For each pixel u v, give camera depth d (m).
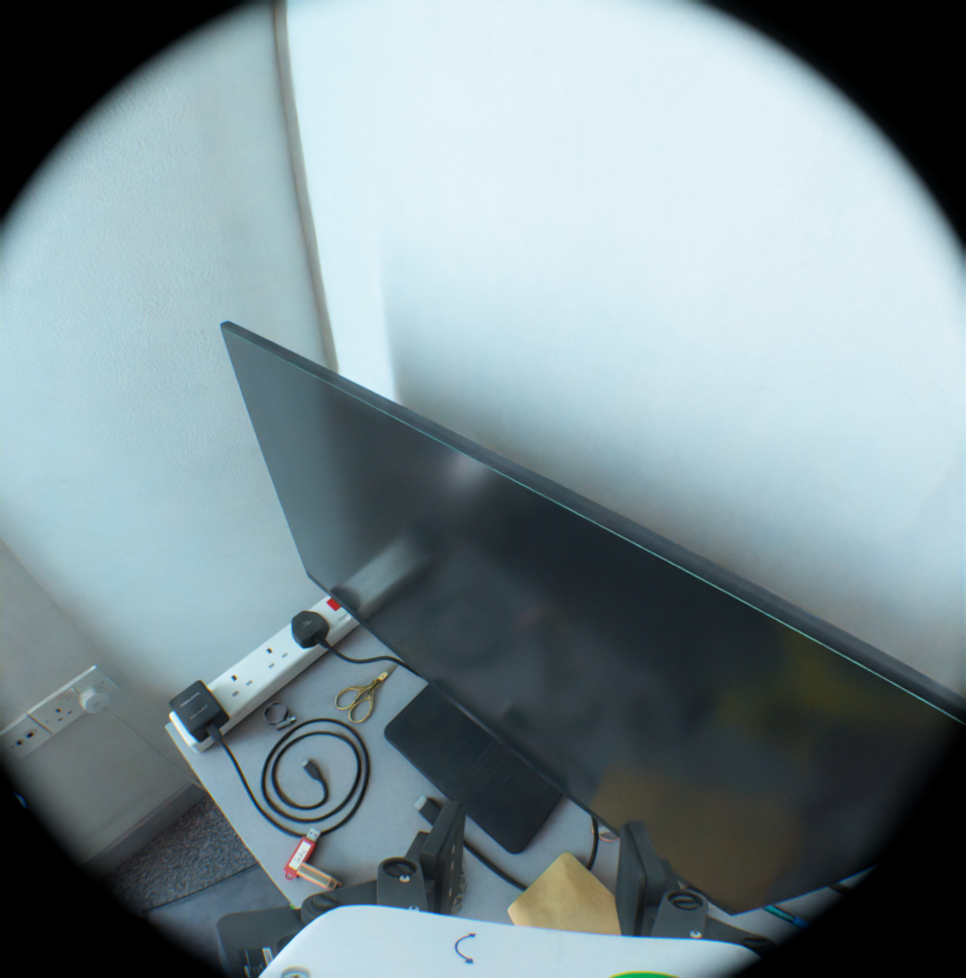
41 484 0.554
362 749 0.586
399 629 0.498
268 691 0.625
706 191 0.244
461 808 0.158
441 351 0.455
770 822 0.252
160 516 0.634
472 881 0.480
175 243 0.429
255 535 0.698
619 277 0.305
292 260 0.505
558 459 0.426
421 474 0.307
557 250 0.323
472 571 0.329
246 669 0.632
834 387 0.252
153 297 0.456
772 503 0.313
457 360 0.447
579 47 0.241
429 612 0.419
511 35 0.259
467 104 0.304
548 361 0.378
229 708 0.589
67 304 0.434
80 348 0.466
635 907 0.117
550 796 0.538
